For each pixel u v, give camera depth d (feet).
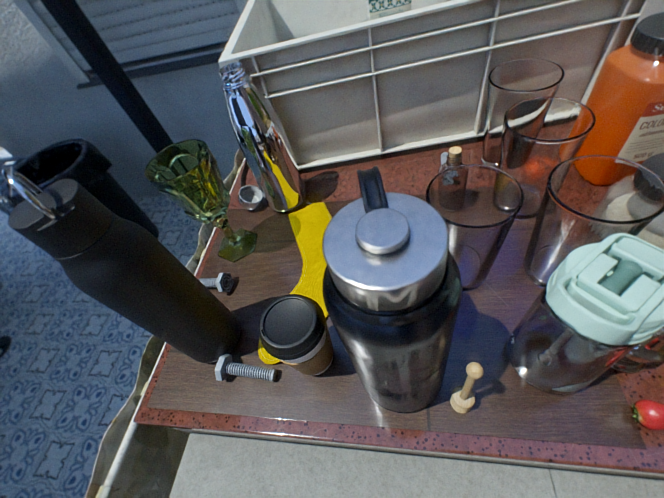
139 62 5.327
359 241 0.541
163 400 1.277
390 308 0.545
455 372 1.121
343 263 0.545
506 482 1.018
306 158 1.967
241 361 1.311
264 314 1.010
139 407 1.285
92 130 6.397
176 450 1.619
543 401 1.016
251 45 1.840
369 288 0.505
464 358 1.143
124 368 5.028
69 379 5.111
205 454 1.249
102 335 5.520
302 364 1.013
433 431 1.032
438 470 1.072
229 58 1.476
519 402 1.028
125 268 0.842
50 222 0.713
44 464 4.361
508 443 0.974
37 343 5.709
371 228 0.550
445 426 1.029
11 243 7.846
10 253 7.594
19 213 0.733
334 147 1.909
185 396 1.268
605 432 0.939
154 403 1.277
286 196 1.707
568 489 0.979
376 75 1.587
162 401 1.275
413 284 0.495
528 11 1.352
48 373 5.265
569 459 0.923
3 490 4.261
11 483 4.295
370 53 1.472
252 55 1.466
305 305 1.015
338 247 0.569
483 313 1.228
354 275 0.525
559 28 1.437
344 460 1.143
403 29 1.432
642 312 0.589
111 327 5.587
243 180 1.928
